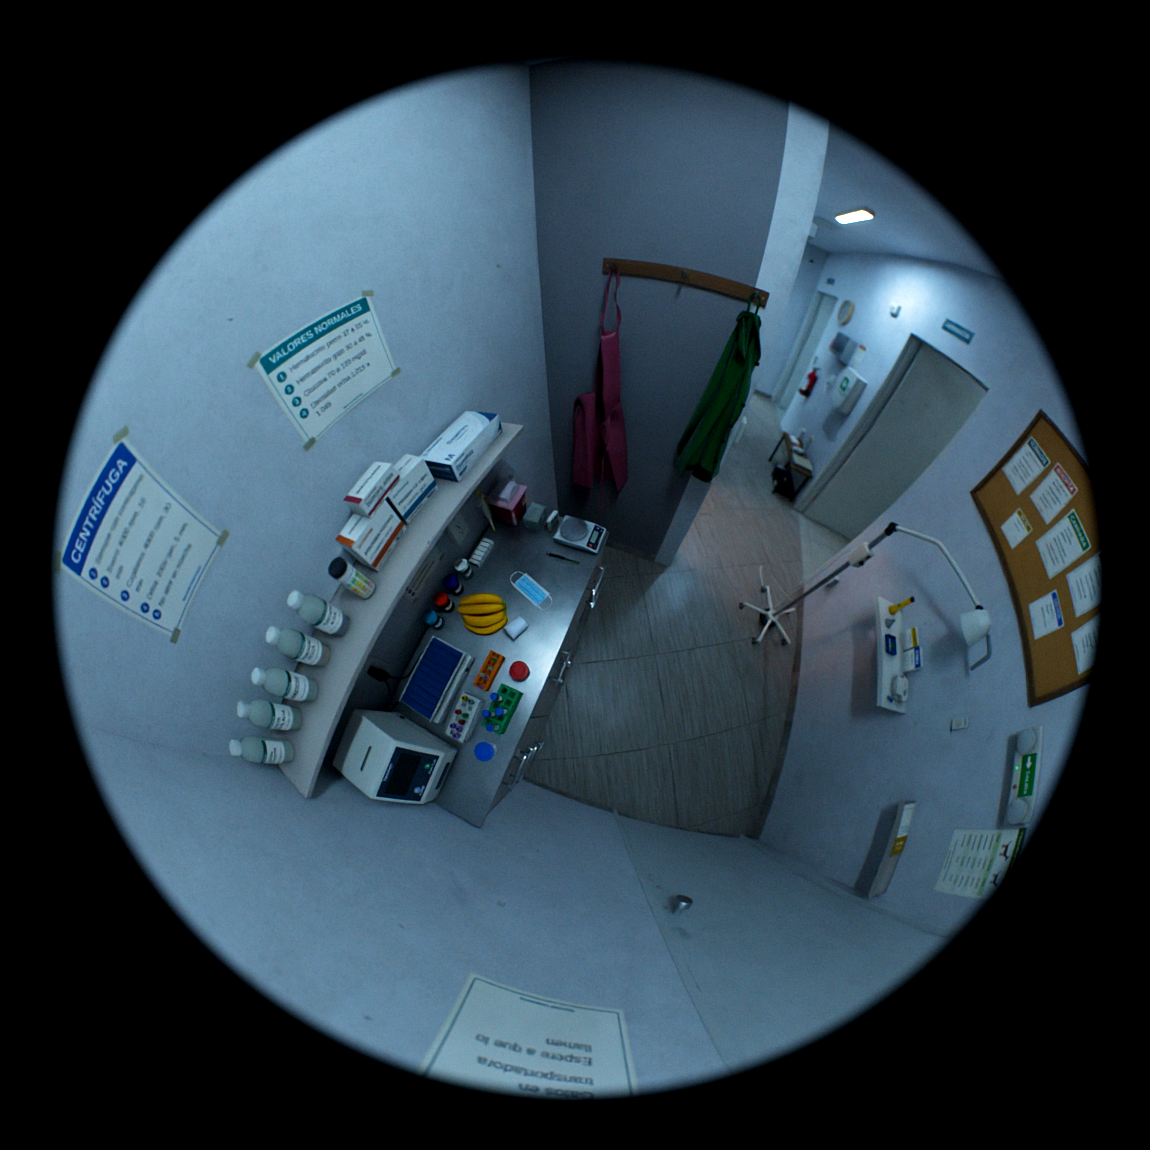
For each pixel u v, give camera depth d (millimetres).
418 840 465
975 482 410
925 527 760
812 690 1411
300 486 386
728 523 2315
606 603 1985
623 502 1722
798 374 2915
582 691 1713
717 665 1765
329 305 247
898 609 816
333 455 435
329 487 456
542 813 1001
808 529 2313
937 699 496
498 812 851
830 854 595
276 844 174
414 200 195
